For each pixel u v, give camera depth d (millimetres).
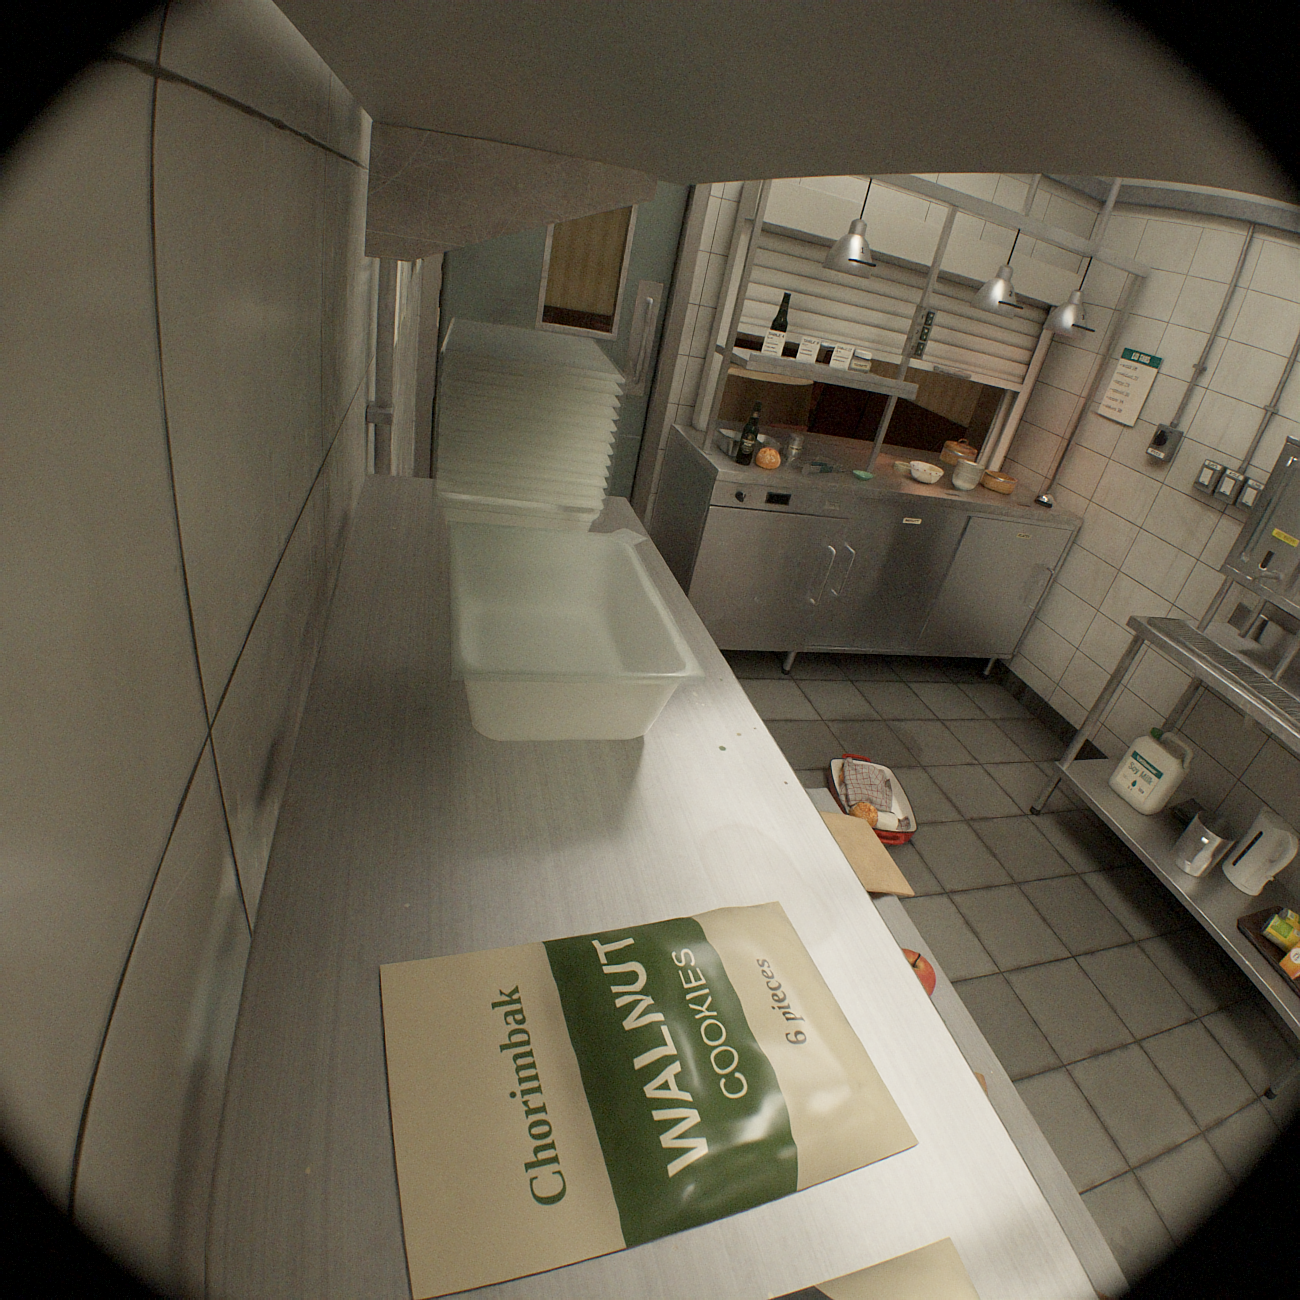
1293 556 1855
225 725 260
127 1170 146
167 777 196
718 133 314
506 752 365
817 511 2668
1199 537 2499
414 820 314
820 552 2771
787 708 2929
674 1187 192
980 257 2705
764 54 177
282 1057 214
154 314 167
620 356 2839
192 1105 204
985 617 3190
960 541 2926
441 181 519
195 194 184
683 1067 219
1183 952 2088
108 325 141
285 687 379
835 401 4428
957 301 2919
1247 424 2298
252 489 288
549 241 2542
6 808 111
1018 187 2746
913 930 888
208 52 169
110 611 155
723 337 2746
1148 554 2715
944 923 2058
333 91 376
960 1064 255
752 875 323
